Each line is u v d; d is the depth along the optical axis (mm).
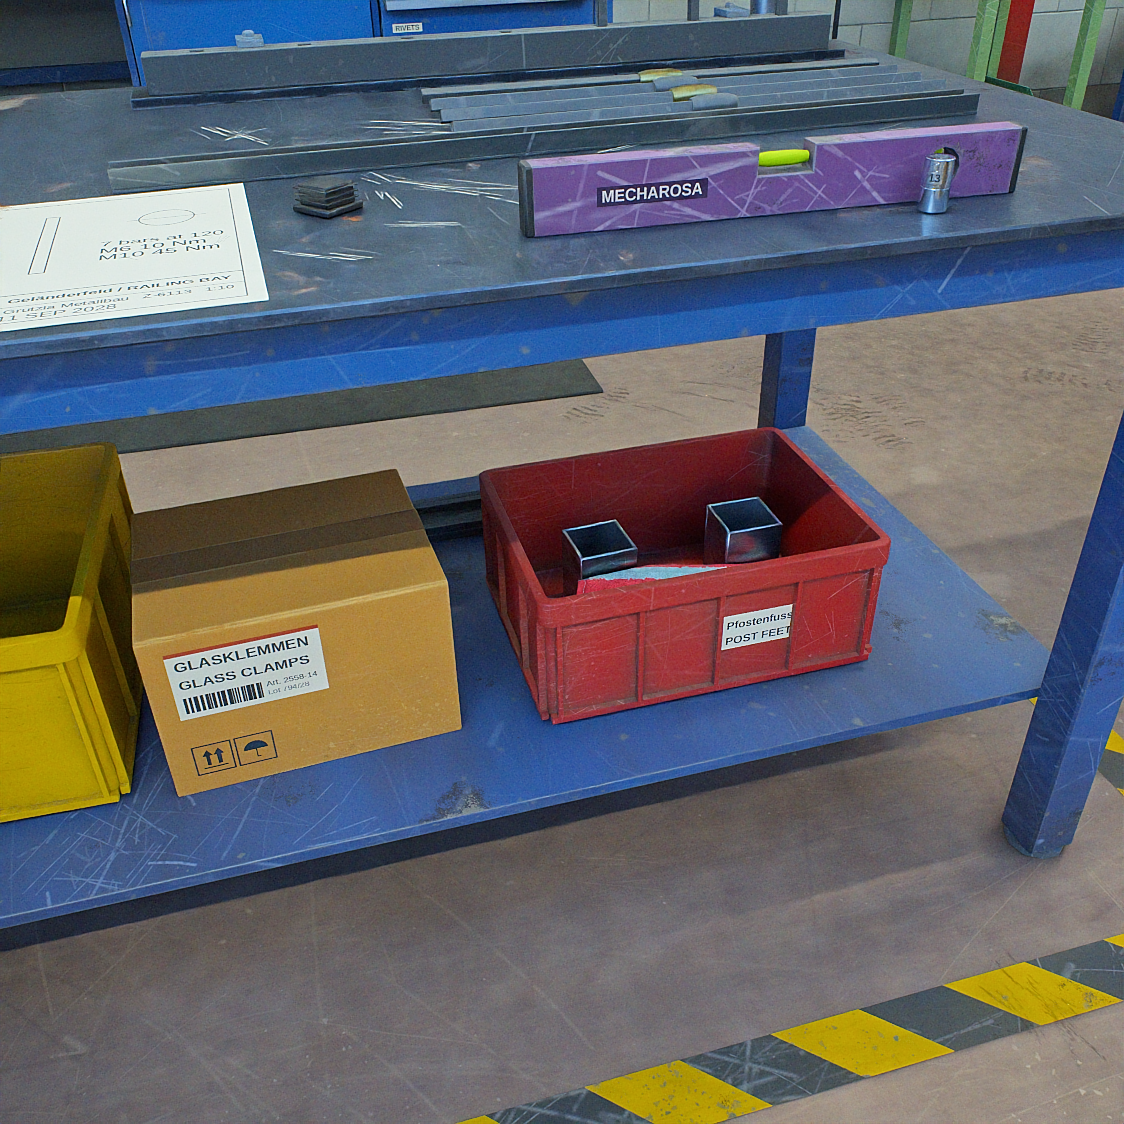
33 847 1052
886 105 1068
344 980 1168
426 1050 1098
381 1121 1038
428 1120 1038
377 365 740
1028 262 842
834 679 1238
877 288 817
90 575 1066
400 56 1258
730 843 1317
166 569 1092
